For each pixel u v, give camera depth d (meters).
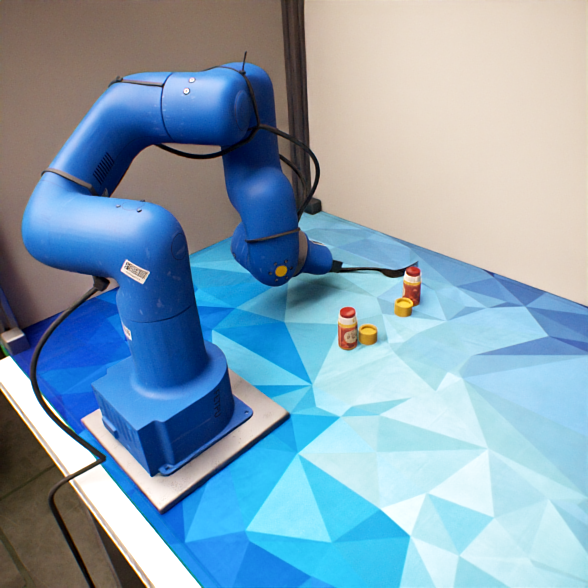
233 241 0.799
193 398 0.578
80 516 1.439
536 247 0.838
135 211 0.495
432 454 0.603
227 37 0.918
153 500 0.562
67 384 0.739
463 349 0.751
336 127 1.035
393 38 0.865
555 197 0.783
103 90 0.806
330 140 1.061
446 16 0.788
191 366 0.581
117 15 0.781
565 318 0.797
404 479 0.577
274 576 0.498
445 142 0.876
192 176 0.971
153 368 0.566
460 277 0.909
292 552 0.516
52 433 0.669
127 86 0.613
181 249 0.515
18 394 0.733
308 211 1.158
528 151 0.783
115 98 0.608
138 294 0.512
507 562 0.497
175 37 0.854
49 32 0.729
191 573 0.508
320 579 0.493
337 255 0.998
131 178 0.890
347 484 0.576
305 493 0.570
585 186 0.746
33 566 1.332
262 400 0.674
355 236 1.058
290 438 0.634
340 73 0.973
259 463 0.606
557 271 0.829
